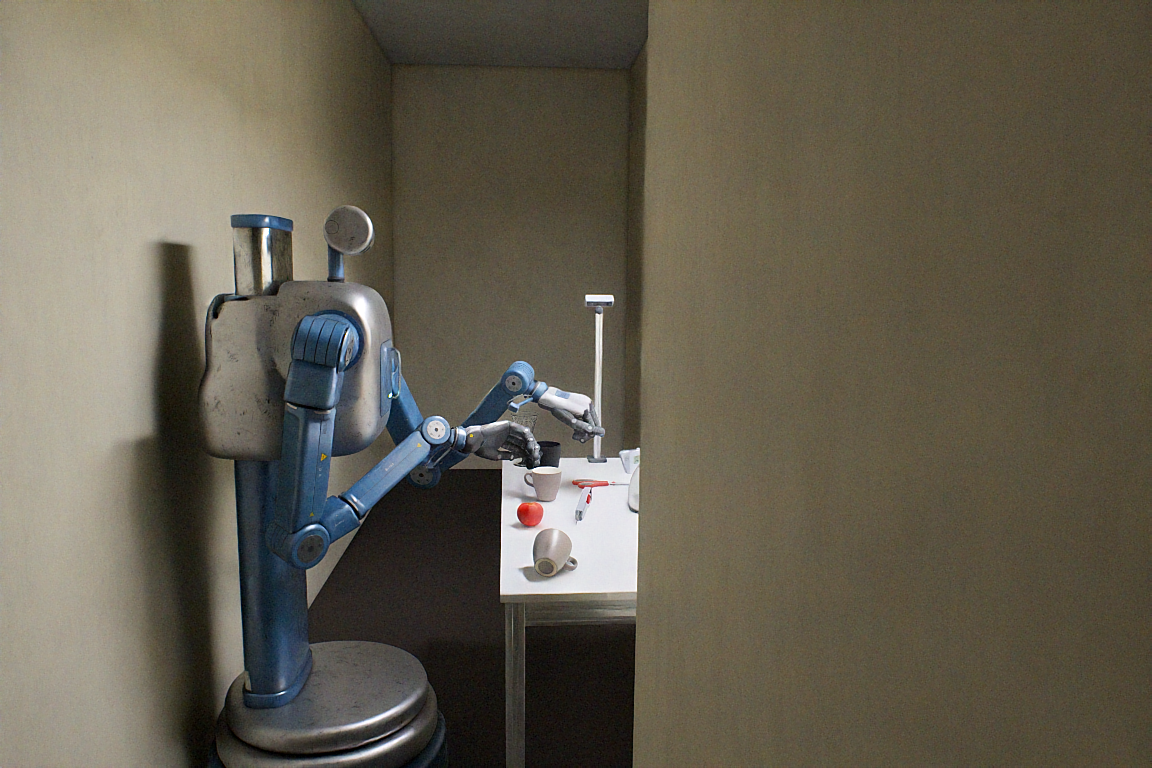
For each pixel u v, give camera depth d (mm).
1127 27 277
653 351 1294
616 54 5148
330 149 3720
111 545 1719
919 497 428
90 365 1634
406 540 4248
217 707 2325
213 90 2287
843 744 526
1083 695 299
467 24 4548
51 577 1492
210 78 2263
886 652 465
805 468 602
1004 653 350
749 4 748
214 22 2285
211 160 2279
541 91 5499
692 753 989
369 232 1976
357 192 4348
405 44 4958
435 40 4869
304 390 1798
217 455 1918
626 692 2719
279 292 1920
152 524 1916
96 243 1655
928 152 419
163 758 1962
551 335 5710
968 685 379
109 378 1712
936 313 411
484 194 5561
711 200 901
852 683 513
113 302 1728
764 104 704
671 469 1137
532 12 4329
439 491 5212
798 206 618
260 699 2042
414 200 5537
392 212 5538
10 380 1370
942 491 405
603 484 2402
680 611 1069
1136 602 273
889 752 460
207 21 2233
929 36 416
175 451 2048
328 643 2418
